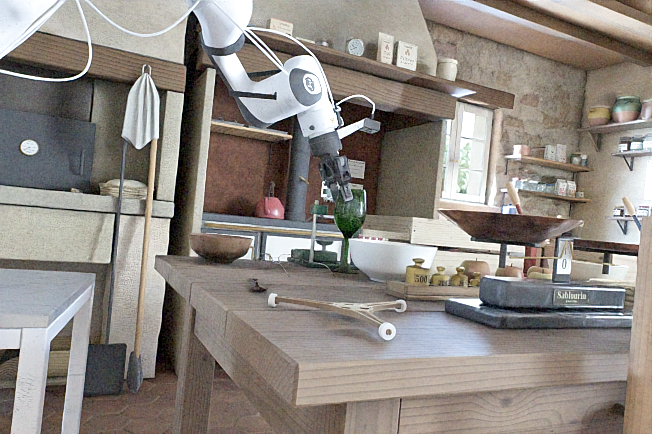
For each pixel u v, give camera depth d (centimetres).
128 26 242.8
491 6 357.5
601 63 473.2
